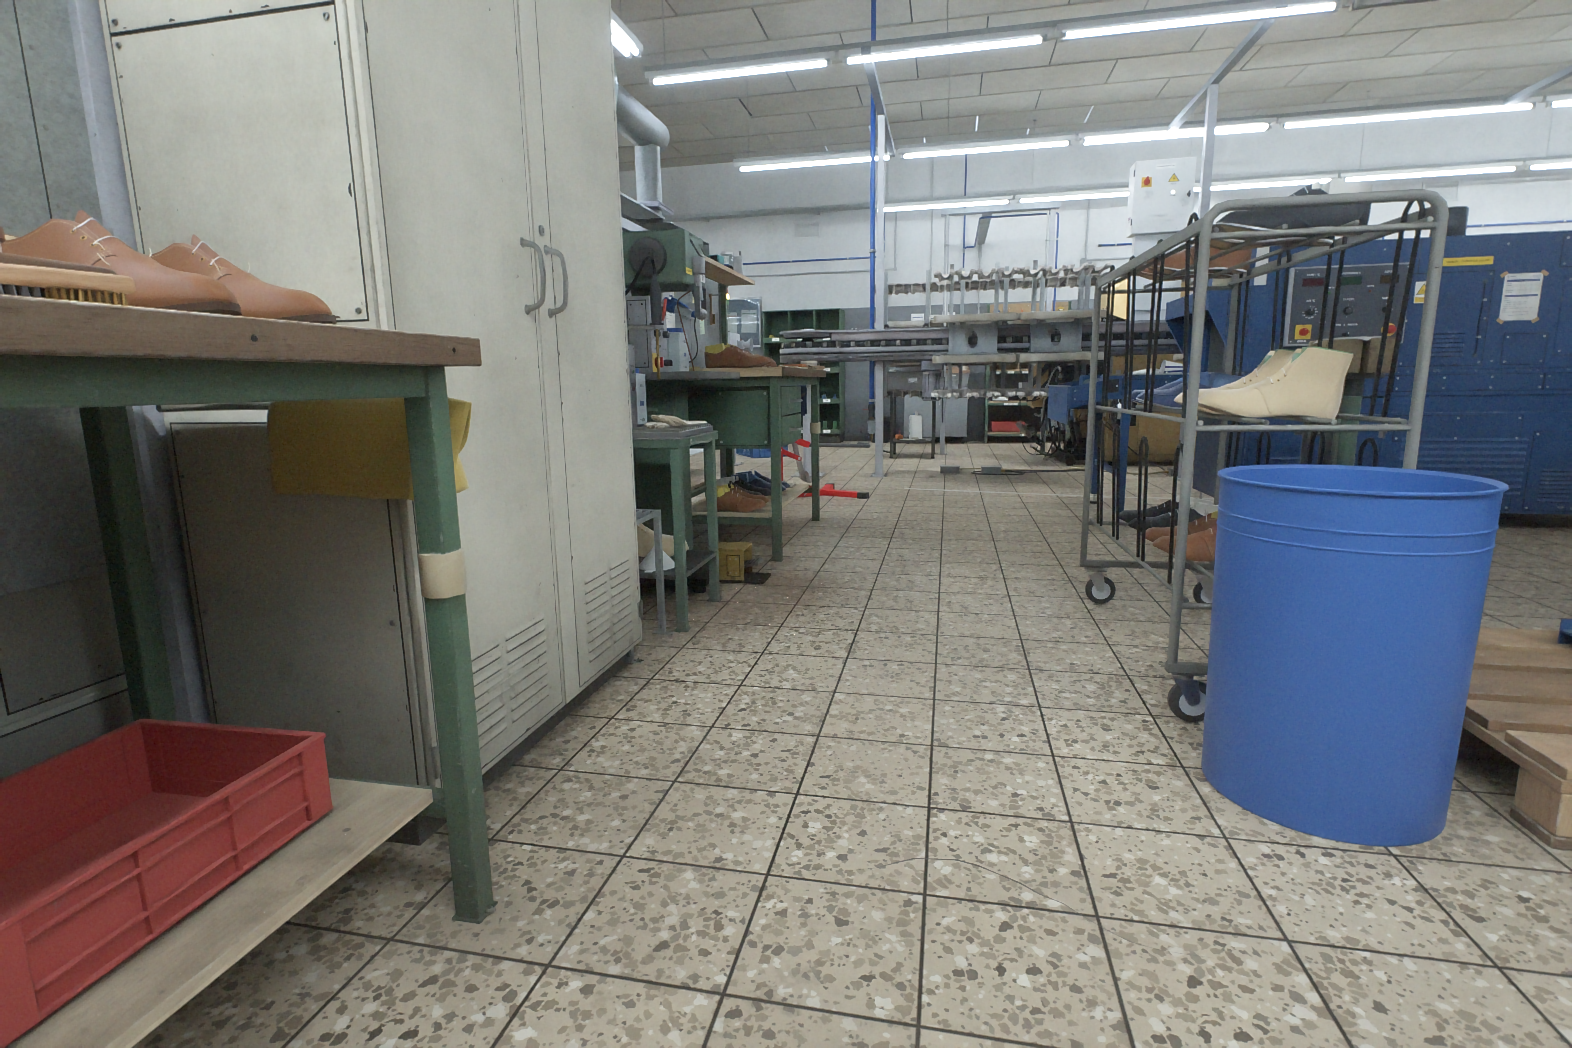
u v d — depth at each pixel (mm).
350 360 819
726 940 1088
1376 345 2703
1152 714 1793
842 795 1464
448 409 1038
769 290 10192
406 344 903
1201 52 6856
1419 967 1017
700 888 1201
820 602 2752
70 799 980
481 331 1380
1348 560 1215
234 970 1047
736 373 3150
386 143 1139
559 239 1646
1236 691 1389
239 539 1280
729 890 1195
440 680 1073
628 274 2863
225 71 1134
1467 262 3559
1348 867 1226
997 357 5461
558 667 1684
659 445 2352
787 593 2877
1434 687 1222
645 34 6322
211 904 865
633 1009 970
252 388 749
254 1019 964
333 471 1163
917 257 9714
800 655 2220
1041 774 1530
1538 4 6061
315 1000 993
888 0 5824
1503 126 8191
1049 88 7645
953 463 7279
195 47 1138
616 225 1924
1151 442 6735
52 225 765
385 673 1262
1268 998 971
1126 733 1700
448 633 1056
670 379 2764
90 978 740
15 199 1097
